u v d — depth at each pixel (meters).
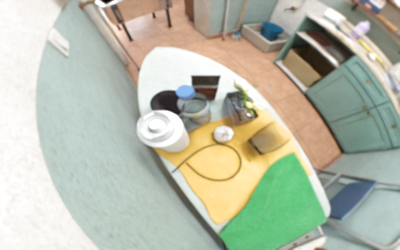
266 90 1.443
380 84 0.539
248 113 0.364
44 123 0.130
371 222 0.273
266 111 0.456
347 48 0.886
